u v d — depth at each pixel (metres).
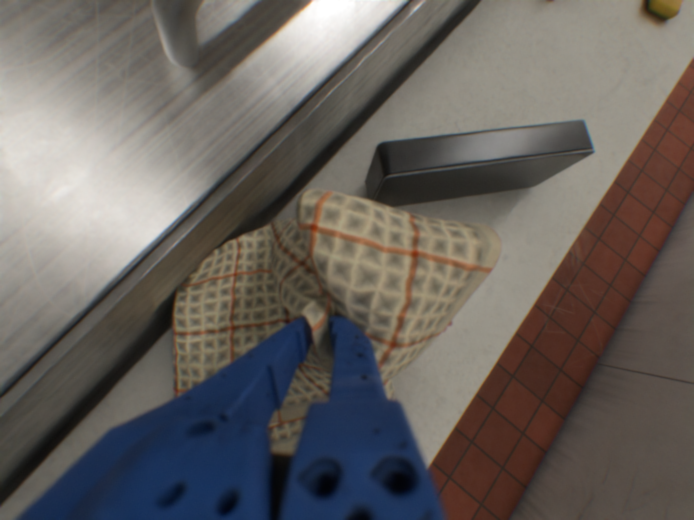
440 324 0.129
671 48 0.310
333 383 0.073
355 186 0.244
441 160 0.185
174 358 0.192
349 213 0.105
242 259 0.204
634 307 1.205
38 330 0.121
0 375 0.118
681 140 1.421
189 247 0.153
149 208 0.132
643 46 0.306
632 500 0.799
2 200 0.111
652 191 1.350
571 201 0.264
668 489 0.756
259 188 0.172
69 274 0.123
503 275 0.244
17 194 0.113
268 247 0.214
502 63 0.283
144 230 0.133
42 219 0.117
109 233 0.127
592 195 0.267
